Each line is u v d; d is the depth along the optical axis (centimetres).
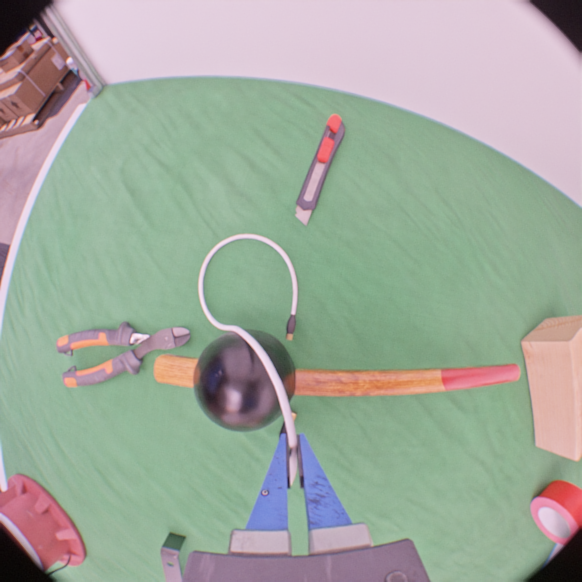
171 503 23.4
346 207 29.5
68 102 132.4
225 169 29.8
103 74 29.7
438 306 28.2
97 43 22.5
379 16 18.6
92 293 26.9
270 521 7.3
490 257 29.5
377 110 32.3
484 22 13.9
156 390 25.7
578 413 17.7
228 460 24.8
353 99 32.4
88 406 24.8
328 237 28.9
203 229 28.5
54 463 22.8
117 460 23.9
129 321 26.7
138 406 25.3
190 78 32.4
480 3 11.8
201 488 24.1
